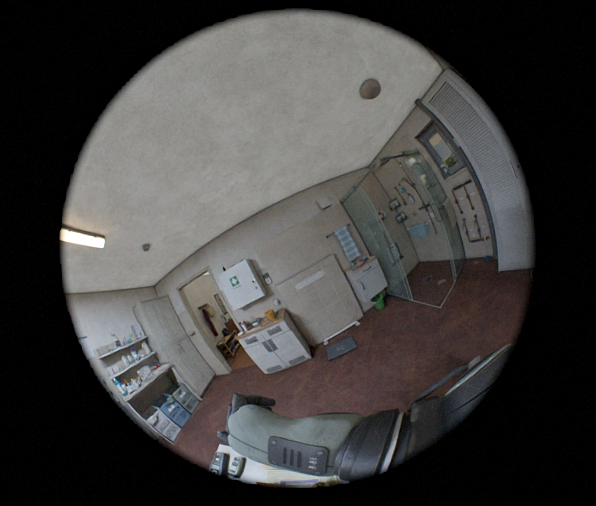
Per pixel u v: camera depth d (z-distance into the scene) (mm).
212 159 757
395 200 2137
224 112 457
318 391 922
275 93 473
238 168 1021
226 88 303
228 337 2741
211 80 204
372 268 1823
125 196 358
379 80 382
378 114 868
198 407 681
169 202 793
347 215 2187
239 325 1723
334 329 1899
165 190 664
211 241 2003
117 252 536
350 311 1946
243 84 326
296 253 2067
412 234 2059
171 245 1314
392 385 567
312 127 920
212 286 3826
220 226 1793
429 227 1659
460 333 435
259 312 1932
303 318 1896
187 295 2498
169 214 901
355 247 2020
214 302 3472
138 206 529
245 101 452
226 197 1304
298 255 2065
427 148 1029
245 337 1511
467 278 783
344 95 594
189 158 607
